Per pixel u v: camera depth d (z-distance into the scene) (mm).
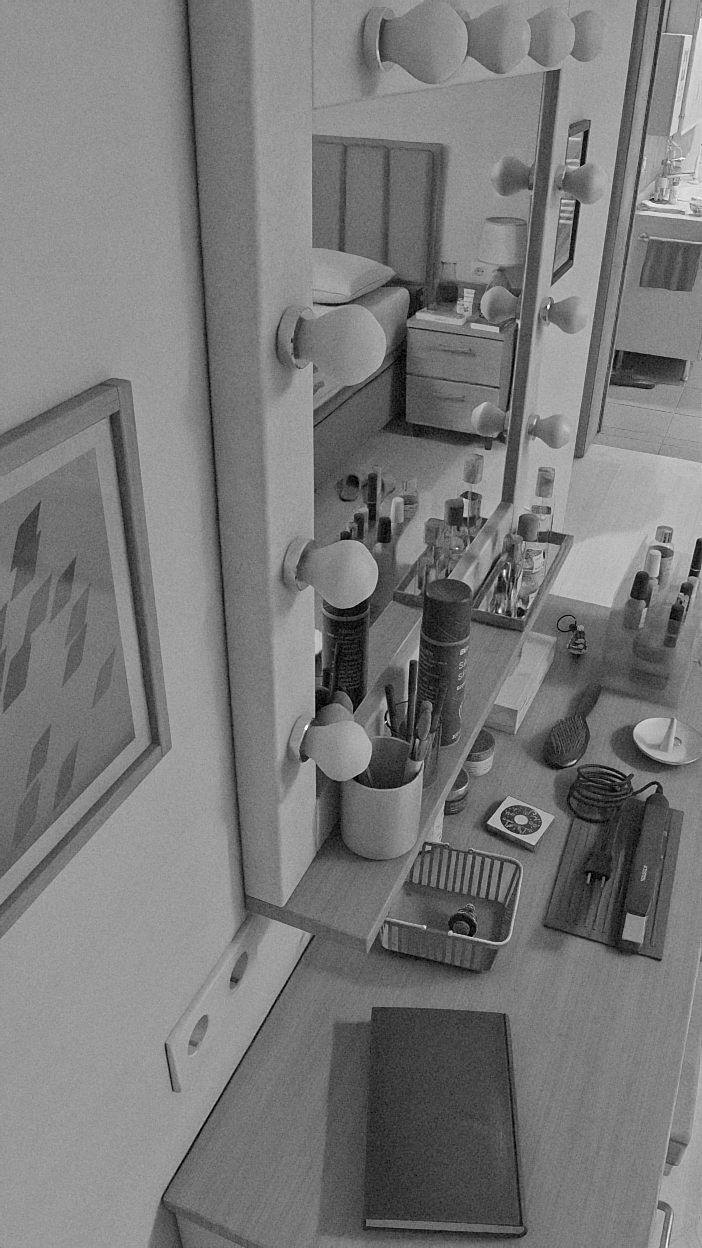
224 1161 958
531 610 1375
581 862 1302
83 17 464
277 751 823
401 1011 1077
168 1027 853
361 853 987
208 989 902
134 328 569
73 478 537
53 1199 722
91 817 627
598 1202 927
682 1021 1102
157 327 590
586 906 1240
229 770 849
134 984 770
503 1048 1041
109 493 573
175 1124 922
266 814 869
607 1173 952
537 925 1218
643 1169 955
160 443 625
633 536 3735
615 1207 923
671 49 4497
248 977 995
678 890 1269
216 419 672
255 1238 895
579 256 1796
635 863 1222
